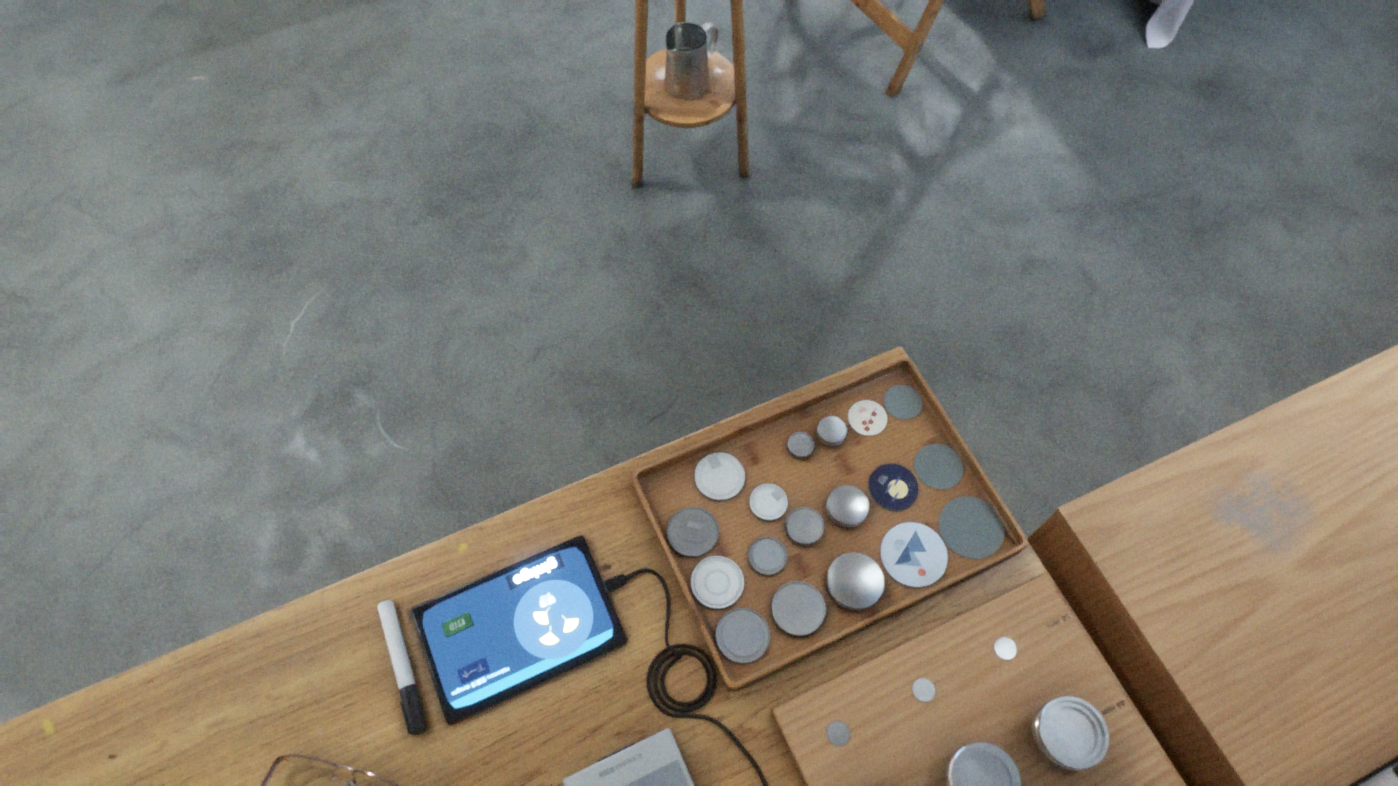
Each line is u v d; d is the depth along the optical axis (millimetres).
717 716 900
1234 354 2014
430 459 1885
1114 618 990
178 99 2328
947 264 2117
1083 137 2296
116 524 1816
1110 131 2306
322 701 903
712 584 952
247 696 905
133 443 1895
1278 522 1007
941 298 2074
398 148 2261
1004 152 2271
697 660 924
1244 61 2421
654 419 1931
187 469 1870
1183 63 2415
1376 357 1103
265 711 899
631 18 2474
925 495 1002
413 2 2495
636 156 2122
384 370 1978
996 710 891
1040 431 1925
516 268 2102
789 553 971
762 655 922
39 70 2369
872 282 2093
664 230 2154
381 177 2219
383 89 2349
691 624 941
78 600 1747
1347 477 1032
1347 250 2145
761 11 2491
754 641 925
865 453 1024
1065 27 2473
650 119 2311
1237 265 2123
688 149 2267
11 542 1797
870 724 885
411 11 2479
